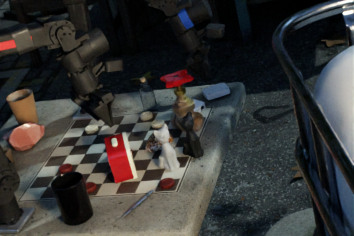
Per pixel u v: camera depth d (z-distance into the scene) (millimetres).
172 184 1969
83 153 2223
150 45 4853
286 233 2223
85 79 1941
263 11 4924
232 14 4996
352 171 1036
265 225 3039
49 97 4513
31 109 2419
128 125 2310
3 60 5184
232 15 4981
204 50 2337
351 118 1305
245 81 4141
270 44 4475
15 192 2120
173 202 1912
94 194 2022
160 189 1974
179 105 2166
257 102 3912
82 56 1923
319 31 4479
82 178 1899
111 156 2000
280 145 3516
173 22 2265
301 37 4463
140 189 1994
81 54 1920
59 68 4874
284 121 3692
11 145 2304
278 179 3289
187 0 2259
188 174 2007
